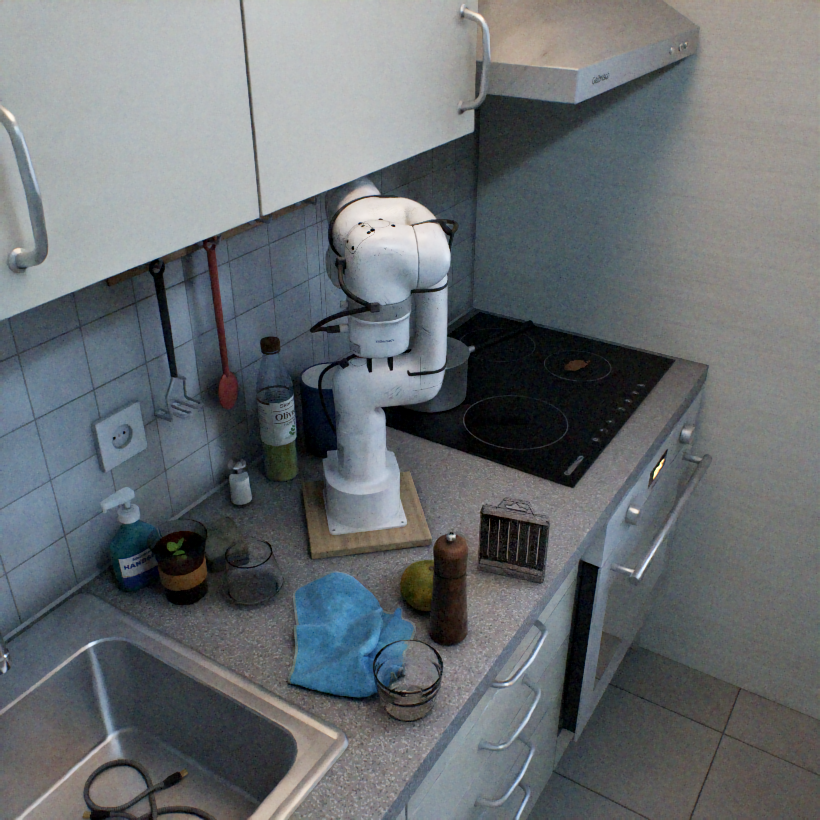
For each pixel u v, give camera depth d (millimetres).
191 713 1203
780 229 1751
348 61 1023
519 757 1618
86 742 1252
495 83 1286
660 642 2390
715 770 2089
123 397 1295
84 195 761
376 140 1116
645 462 1668
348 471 1386
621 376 1899
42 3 680
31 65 686
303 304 1614
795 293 1789
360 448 1357
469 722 1299
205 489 1517
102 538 1337
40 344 1145
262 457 1630
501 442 1666
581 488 1544
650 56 1450
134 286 1255
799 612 2111
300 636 1209
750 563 2126
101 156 765
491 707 1375
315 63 974
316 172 1029
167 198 843
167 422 1390
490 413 1761
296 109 968
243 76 885
